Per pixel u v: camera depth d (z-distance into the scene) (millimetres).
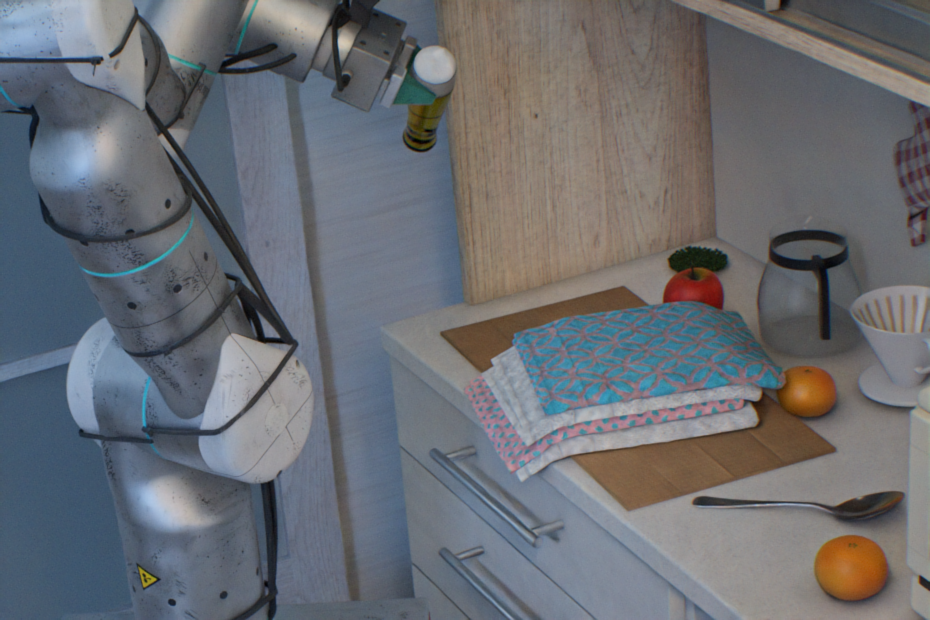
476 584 2307
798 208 2366
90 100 1655
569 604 2195
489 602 2281
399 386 2476
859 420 2107
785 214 2395
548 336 2236
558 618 2232
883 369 2169
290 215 3064
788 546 1921
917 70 1575
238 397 1828
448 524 2453
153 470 1943
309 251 3143
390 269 3202
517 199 2439
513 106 2389
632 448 2116
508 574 2327
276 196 3045
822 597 1840
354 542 3372
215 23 2000
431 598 2573
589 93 2416
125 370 1906
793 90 2304
